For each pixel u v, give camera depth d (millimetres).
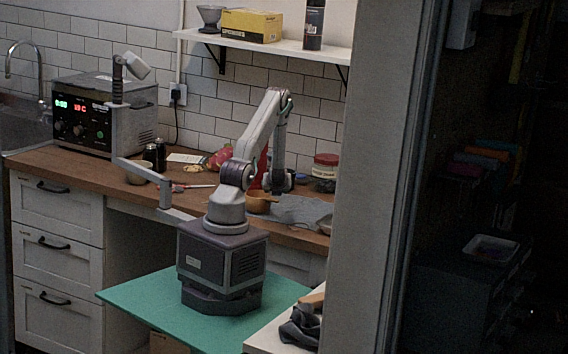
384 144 1464
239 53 3267
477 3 1446
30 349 3611
